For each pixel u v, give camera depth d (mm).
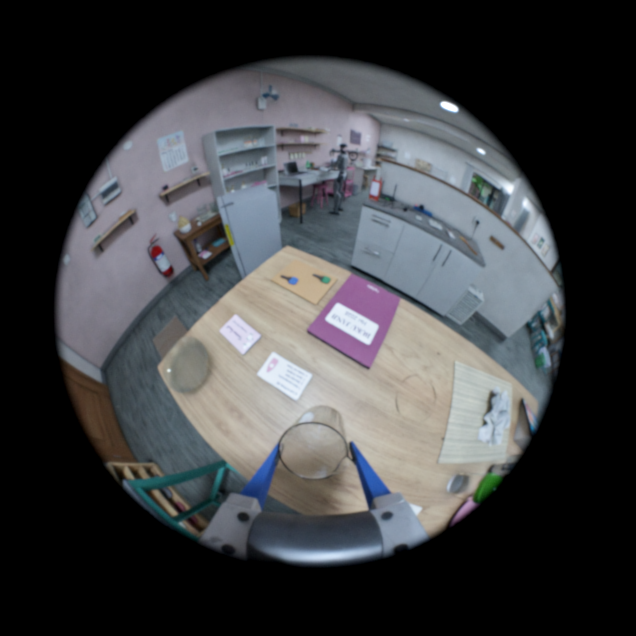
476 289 1121
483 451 154
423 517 99
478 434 189
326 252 2006
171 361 314
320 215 2672
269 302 416
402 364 322
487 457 137
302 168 2067
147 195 852
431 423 240
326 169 2346
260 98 848
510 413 180
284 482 193
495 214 664
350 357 334
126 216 707
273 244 1462
